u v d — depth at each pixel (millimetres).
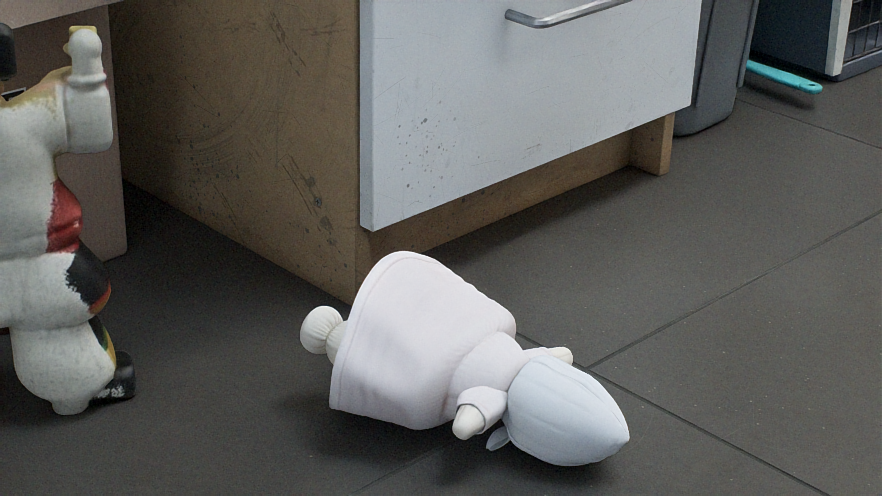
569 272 1433
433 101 1307
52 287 1138
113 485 1120
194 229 1494
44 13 1254
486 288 1401
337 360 1132
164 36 1450
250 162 1410
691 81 1575
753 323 1355
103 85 1115
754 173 1645
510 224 1520
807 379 1274
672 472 1151
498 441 1167
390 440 1180
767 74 1841
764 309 1378
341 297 1371
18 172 1094
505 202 1524
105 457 1151
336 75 1276
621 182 1616
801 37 1896
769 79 1842
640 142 1635
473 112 1349
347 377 1133
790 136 1739
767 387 1261
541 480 1138
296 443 1173
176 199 1527
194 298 1371
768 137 1735
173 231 1489
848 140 1732
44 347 1159
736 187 1612
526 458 1163
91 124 1116
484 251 1467
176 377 1253
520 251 1469
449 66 1305
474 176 1381
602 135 1498
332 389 1143
